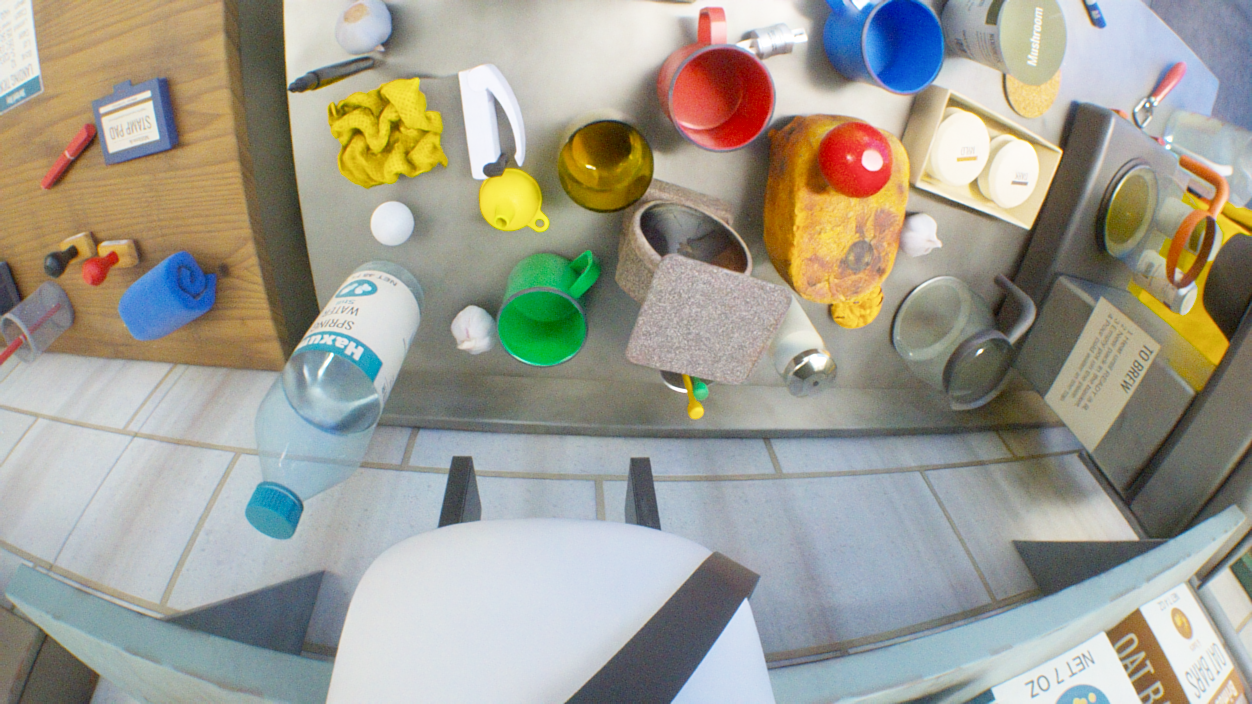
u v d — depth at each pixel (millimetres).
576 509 474
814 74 421
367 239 481
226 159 406
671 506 489
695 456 550
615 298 548
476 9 368
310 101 392
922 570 438
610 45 399
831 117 399
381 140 400
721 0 379
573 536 74
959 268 558
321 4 341
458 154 443
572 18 382
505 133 437
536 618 60
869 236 420
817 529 479
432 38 378
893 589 420
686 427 559
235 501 405
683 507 490
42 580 113
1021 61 315
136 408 465
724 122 441
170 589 310
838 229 413
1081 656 215
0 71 255
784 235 434
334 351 363
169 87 348
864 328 600
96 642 109
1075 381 451
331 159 428
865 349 619
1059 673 210
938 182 487
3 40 235
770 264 538
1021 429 649
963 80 421
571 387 592
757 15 388
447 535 74
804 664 160
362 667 57
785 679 155
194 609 194
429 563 69
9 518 280
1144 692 191
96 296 462
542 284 451
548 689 53
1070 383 459
